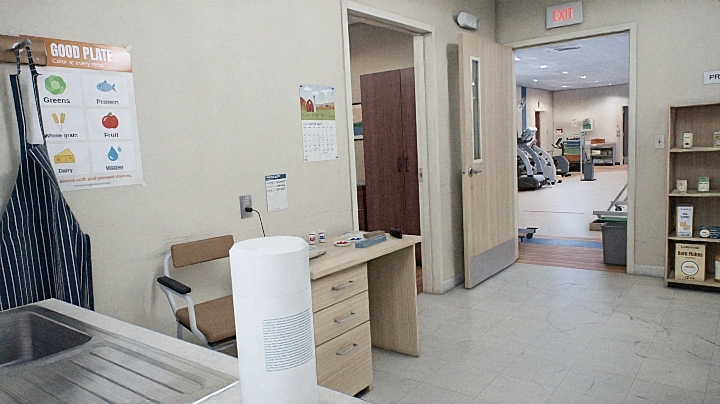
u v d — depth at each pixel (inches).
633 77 171.95
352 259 96.86
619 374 107.13
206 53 94.60
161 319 89.08
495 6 197.34
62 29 74.90
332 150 123.63
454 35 171.50
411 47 222.04
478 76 172.31
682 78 164.06
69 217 75.14
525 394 100.96
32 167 70.70
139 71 84.45
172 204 90.05
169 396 35.91
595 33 177.22
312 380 31.33
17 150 70.83
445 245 171.26
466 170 167.36
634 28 169.94
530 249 227.89
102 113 79.80
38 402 36.06
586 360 114.50
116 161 81.80
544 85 682.68
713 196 151.82
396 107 202.48
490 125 181.34
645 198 174.84
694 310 141.86
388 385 107.74
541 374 108.99
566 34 182.94
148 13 85.36
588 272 185.72
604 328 132.43
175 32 89.43
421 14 154.32
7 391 37.80
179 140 90.74
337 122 124.91
